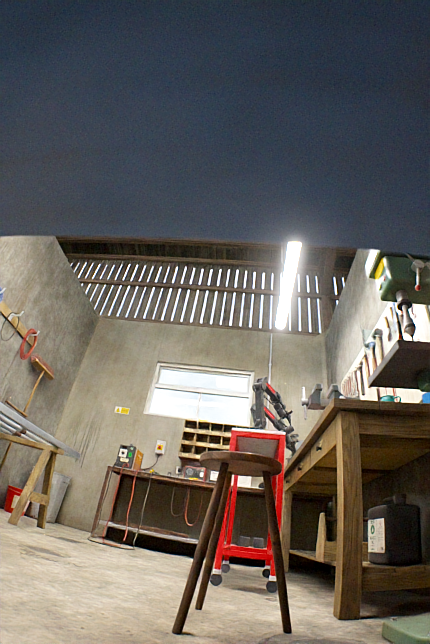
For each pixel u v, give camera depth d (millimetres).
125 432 3969
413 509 1186
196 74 151
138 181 211
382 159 173
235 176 199
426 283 1219
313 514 3270
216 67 147
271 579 1476
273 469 1043
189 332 4833
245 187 205
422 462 1605
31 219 250
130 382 4390
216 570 1533
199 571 797
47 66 150
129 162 200
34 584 797
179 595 1145
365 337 2862
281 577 864
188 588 759
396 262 1288
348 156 176
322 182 193
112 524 2892
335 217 212
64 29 133
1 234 268
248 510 3352
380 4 107
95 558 1643
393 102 145
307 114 160
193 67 148
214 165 195
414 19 108
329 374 4131
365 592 1473
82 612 680
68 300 4162
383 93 142
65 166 206
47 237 3576
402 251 225
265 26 127
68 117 176
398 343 973
